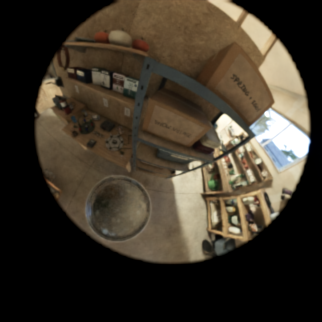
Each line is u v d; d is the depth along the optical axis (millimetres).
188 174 1691
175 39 344
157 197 1047
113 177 464
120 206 326
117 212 283
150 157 766
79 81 367
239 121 270
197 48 374
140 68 511
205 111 747
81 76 346
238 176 930
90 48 299
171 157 720
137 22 238
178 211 949
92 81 449
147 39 344
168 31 302
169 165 795
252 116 292
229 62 179
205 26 245
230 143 1755
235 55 155
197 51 390
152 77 567
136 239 377
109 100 741
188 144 530
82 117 710
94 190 307
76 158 727
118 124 1010
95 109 852
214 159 593
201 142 522
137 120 329
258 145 1019
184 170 823
